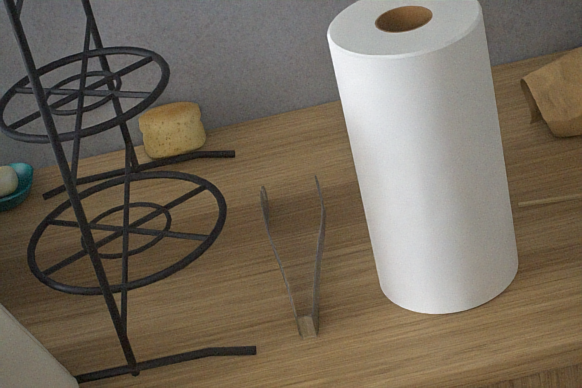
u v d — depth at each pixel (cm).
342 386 99.3
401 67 92.4
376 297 107.4
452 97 94.2
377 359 101.0
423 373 98.7
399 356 100.8
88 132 102.3
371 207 101.7
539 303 102.5
